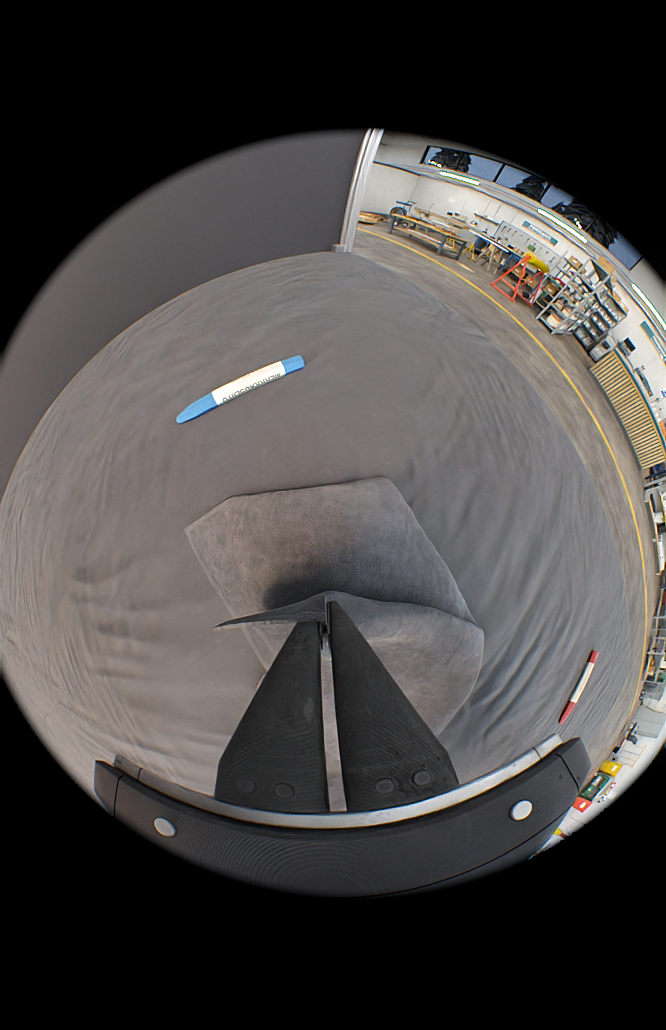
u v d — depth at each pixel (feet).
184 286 0.565
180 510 0.453
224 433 0.506
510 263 9.564
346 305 0.679
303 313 0.636
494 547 0.564
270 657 0.400
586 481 0.731
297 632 0.261
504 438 0.653
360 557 0.437
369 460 0.551
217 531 0.448
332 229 0.655
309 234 0.642
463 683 0.401
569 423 5.329
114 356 0.483
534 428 0.705
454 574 0.530
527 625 0.538
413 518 0.505
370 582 0.436
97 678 0.279
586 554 0.646
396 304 0.732
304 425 0.542
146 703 0.317
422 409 0.611
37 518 0.302
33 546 0.274
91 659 0.292
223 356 0.550
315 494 0.462
